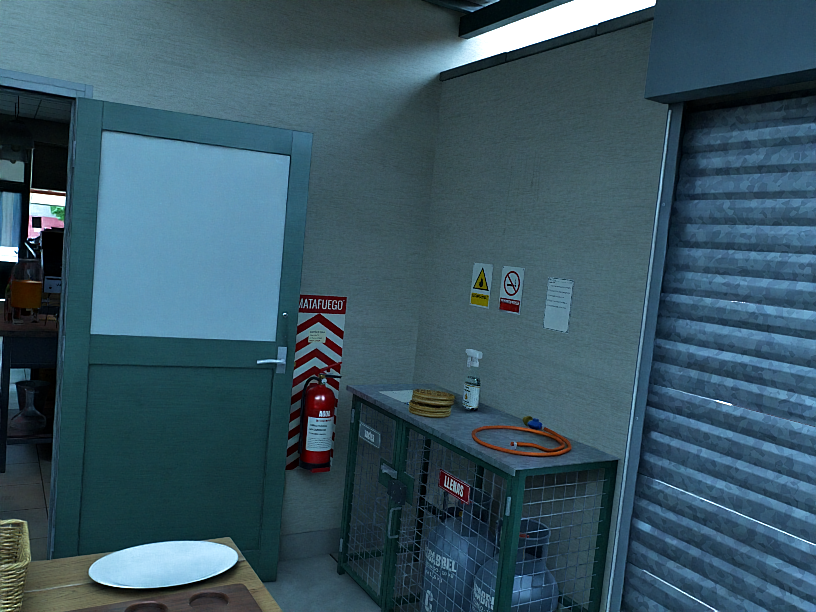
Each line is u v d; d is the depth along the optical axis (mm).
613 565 2346
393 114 3457
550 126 2852
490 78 3217
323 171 3309
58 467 2821
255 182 2988
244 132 2934
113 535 2943
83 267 2771
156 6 2858
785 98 1974
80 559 1688
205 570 1672
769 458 1942
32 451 4679
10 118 12218
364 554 3155
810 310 1886
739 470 2018
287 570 3345
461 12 3511
